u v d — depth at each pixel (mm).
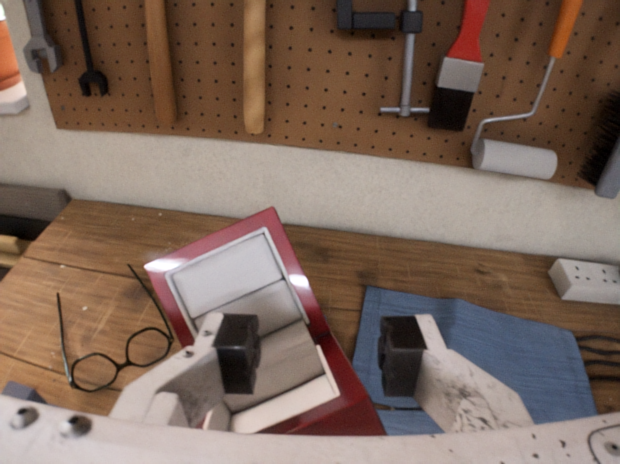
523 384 392
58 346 394
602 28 342
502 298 505
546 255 613
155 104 439
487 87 417
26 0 366
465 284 524
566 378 394
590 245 585
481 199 554
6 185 617
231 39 417
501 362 415
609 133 387
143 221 589
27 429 51
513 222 575
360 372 400
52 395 345
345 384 89
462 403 67
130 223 582
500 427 61
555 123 431
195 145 553
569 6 302
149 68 450
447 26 378
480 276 538
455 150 480
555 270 533
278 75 443
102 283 478
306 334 127
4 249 603
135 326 430
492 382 72
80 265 500
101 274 491
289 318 133
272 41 415
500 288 521
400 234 622
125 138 556
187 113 490
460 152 481
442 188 551
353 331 450
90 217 588
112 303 454
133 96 479
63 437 51
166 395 71
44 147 582
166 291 128
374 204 587
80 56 442
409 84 400
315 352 124
